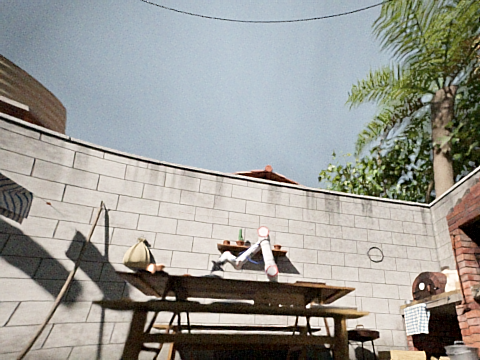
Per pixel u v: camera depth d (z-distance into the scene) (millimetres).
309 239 3816
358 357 3449
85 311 2921
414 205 4482
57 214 3161
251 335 1874
